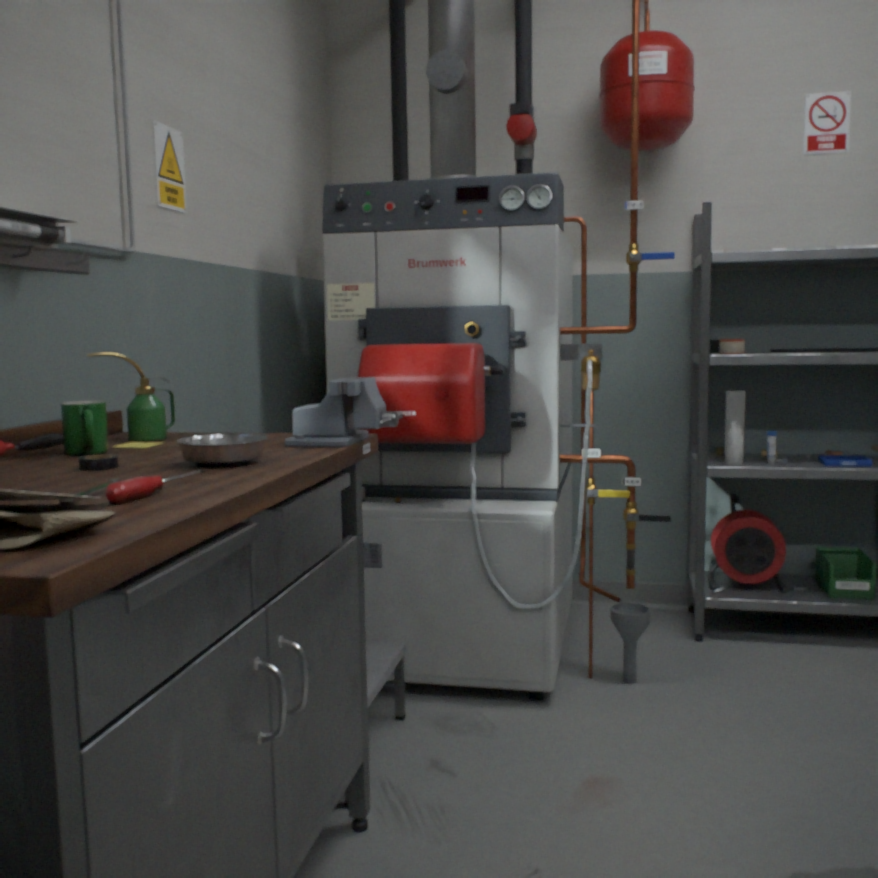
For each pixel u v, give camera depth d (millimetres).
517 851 1868
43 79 1777
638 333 3358
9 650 913
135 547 954
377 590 2622
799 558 3334
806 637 3111
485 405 2636
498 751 2311
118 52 2040
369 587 2626
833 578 3217
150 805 1046
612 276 3352
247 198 2746
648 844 1885
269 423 2931
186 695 1131
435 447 2684
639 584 3470
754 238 3232
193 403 2410
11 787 933
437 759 2274
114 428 1986
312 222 3321
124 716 996
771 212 3209
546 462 2645
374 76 3448
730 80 3184
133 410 1819
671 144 3099
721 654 2965
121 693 983
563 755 2284
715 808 2021
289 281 3097
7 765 930
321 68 3406
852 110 3114
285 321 3063
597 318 3382
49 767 872
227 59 2600
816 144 3148
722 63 3183
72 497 1114
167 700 1083
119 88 2045
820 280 3202
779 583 3165
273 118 2944
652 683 2734
